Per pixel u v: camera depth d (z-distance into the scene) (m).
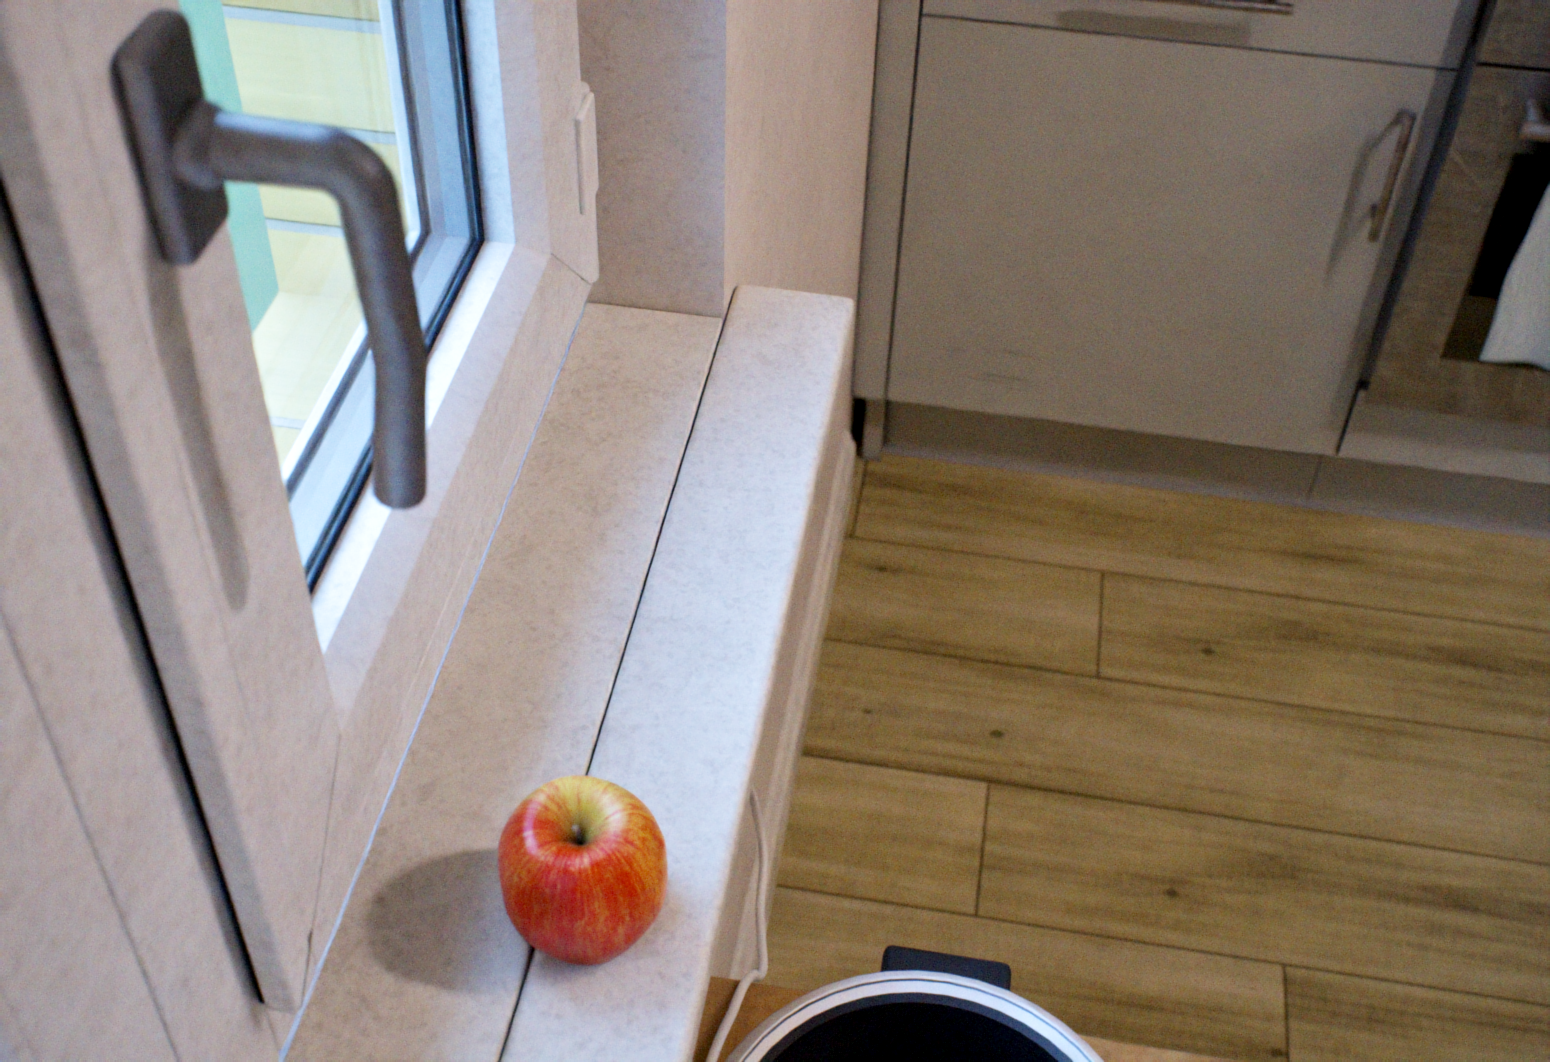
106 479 0.520
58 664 0.523
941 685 2.263
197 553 0.563
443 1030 0.774
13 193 0.452
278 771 0.660
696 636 0.943
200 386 0.549
